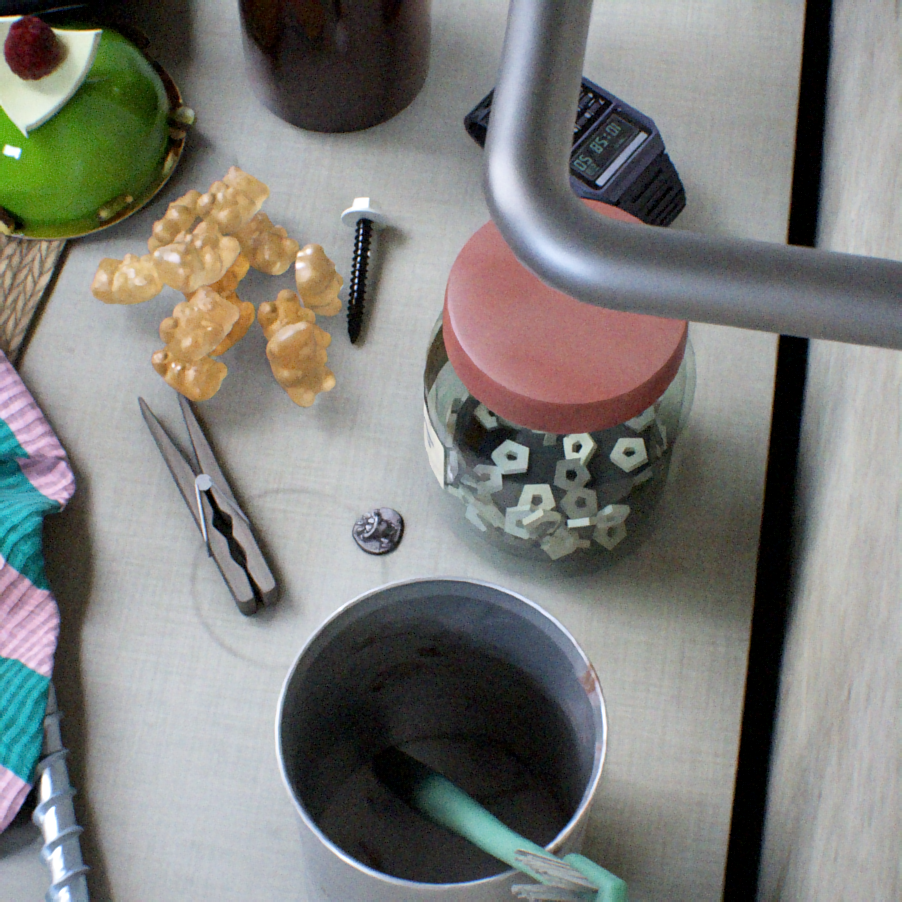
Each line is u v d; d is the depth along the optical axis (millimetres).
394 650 515
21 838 566
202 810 570
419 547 606
